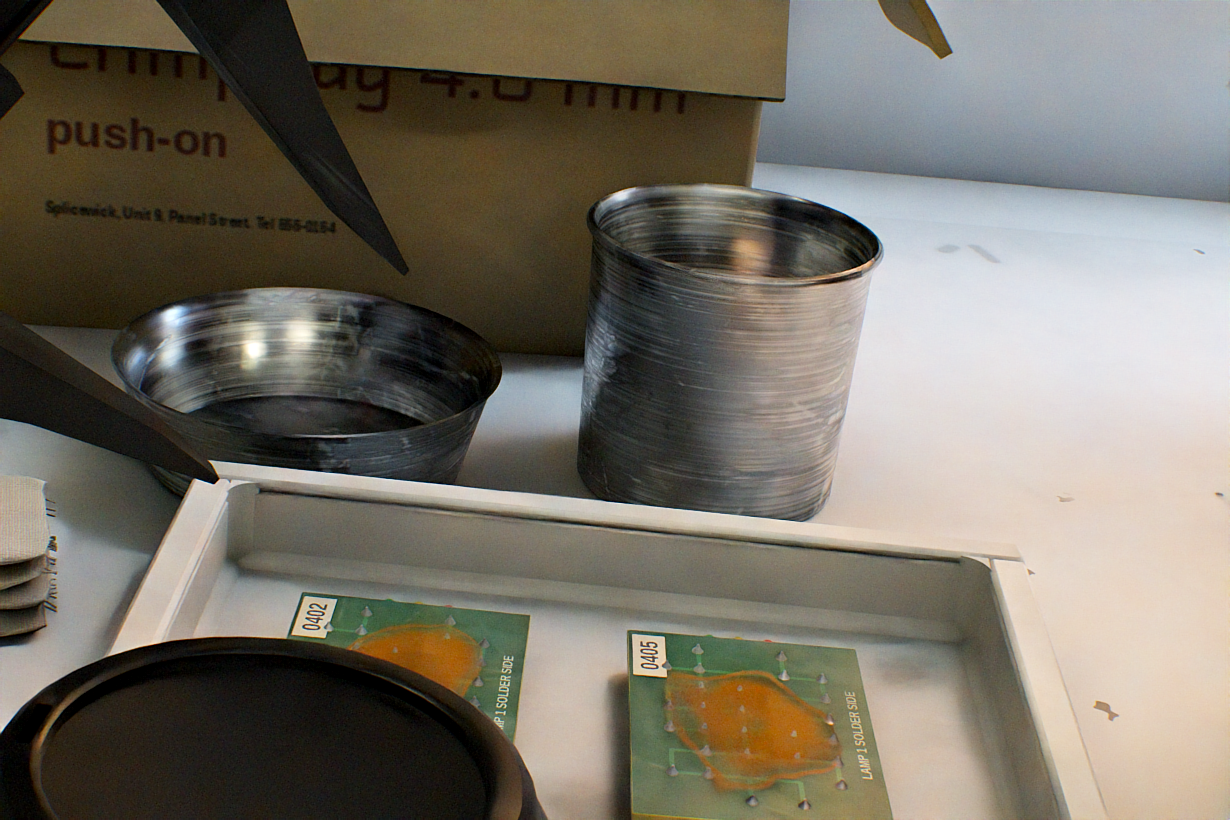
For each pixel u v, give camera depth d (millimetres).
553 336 630
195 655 245
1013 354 674
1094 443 613
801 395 522
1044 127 846
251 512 481
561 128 605
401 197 608
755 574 484
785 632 481
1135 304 731
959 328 691
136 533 502
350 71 591
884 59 832
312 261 613
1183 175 856
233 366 572
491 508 480
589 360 541
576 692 448
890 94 838
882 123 843
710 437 521
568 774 419
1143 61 837
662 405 522
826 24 826
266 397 577
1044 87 839
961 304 713
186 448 393
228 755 231
